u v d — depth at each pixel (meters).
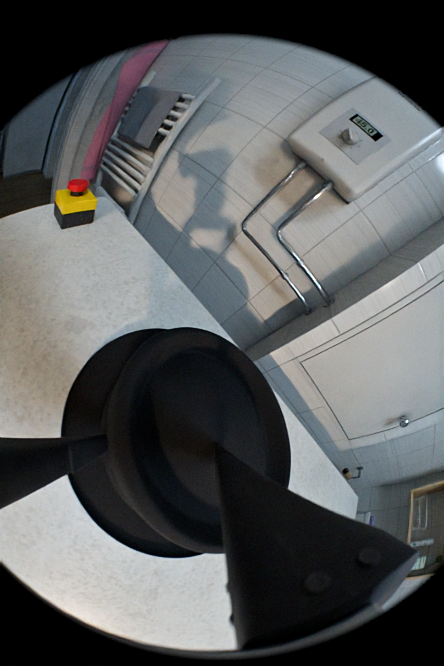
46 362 0.136
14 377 0.104
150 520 0.073
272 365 0.514
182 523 0.086
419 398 0.289
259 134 0.297
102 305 0.206
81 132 0.411
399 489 0.601
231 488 0.050
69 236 0.201
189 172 0.468
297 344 0.439
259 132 0.292
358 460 0.751
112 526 0.101
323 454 0.368
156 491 0.095
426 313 0.216
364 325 0.319
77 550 0.062
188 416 0.122
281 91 0.153
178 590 0.081
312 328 0.401
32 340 0.130
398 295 0.246
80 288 0.192
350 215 0.334
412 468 0.540
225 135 0.335
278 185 0.355
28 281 0.140
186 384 0.137
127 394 0.103
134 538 0.105
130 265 0.262
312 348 0.421
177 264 0.727
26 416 0.101
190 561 0.117
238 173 0.411
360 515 0.612
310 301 0.536
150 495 0.080
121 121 0.310
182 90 0.215
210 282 0.695
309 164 0.279
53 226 0.182
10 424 0.084
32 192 0.759
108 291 0.219
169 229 0.648
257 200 0.443
